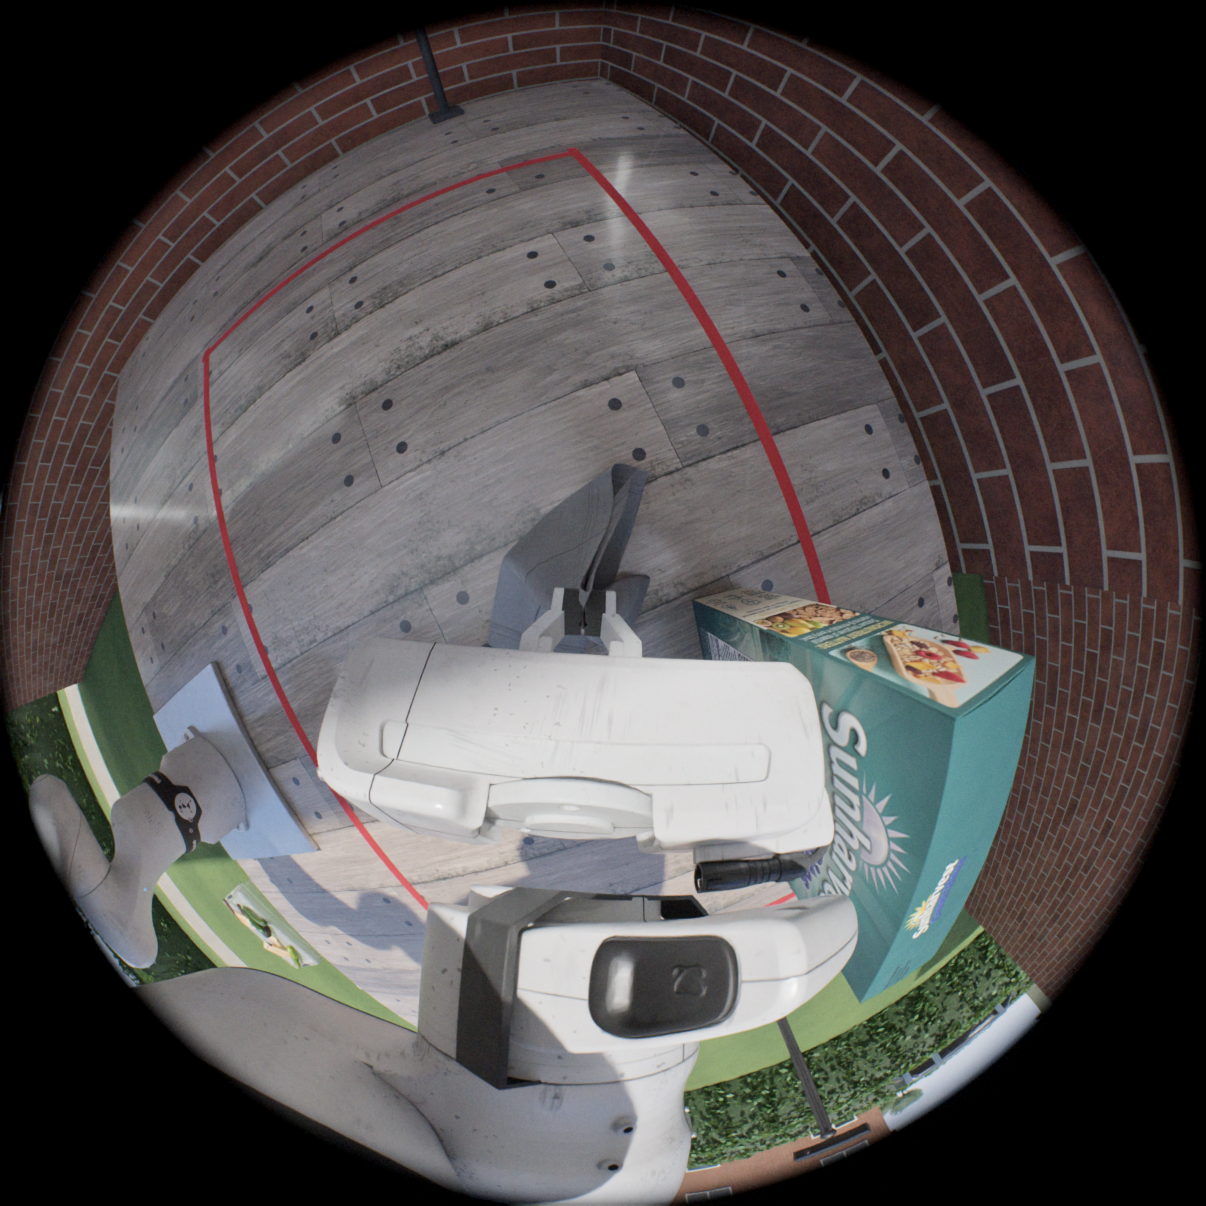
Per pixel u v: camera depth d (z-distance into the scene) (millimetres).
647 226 318
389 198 289
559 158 293
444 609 364
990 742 76
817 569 373
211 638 356
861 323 434
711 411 351
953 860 83
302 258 294
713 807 116
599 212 313
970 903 1373
